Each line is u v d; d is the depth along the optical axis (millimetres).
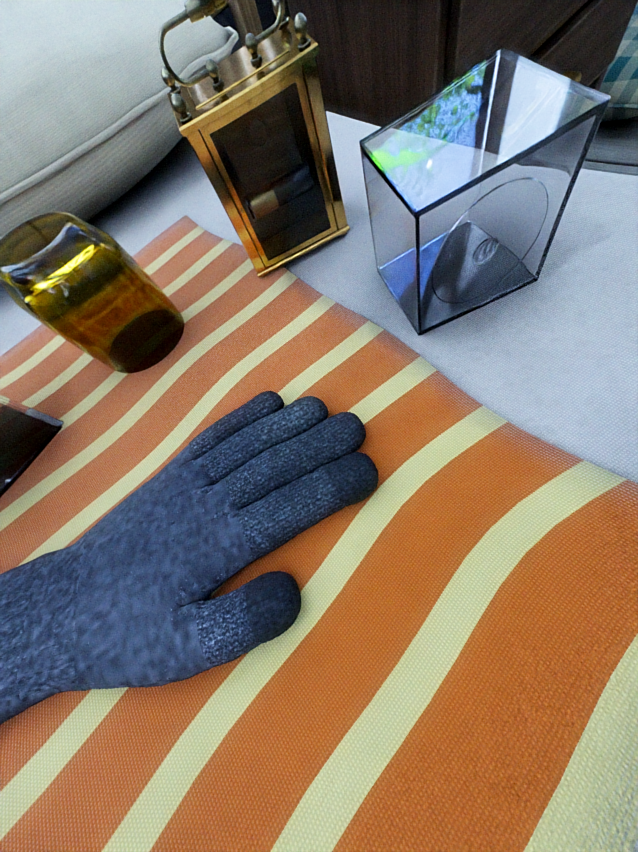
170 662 148
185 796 140
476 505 154
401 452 176
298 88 207
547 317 192
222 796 136
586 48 655
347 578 156
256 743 140
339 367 216
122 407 259
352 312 235
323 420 193
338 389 208
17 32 324
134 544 176
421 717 128
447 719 126
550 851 110
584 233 211
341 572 158
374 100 633
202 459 196
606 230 207
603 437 156
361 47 598
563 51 627
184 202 391
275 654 151
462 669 130
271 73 198
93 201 386
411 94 571
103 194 387
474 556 145
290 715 140
